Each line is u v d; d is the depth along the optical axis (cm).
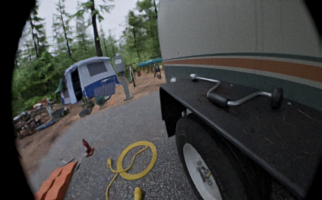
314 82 10.7
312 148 6.5
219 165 24.0
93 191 63.9
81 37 892.1
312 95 11.6
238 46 28.6
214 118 19.5
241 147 12.3
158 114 172.5
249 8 20.1
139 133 134.5
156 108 194.8
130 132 139.7
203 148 29.7
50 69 624.1
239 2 22.0
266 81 22.8
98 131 154.8
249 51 25.4
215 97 23.1
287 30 13.6
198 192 50.5
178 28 61.0
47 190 49.3
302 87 13.6
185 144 50.8
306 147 7.2
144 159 94.4
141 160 93.7
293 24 11.8
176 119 86.3
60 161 93.4
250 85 28.5
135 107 219.6
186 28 53.1
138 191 60.1
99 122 185.7
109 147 115.9
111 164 91.5
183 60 68.3
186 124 41.1
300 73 13.5
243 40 26.1
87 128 170.6
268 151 9.8
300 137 8.8
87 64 441.1
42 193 43.2
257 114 16.8
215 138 27.3
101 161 95.5
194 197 56.6
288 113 13.7
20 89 400.3
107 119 191.6
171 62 89.9
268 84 22.4
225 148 24.5
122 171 81.0
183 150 57.8
